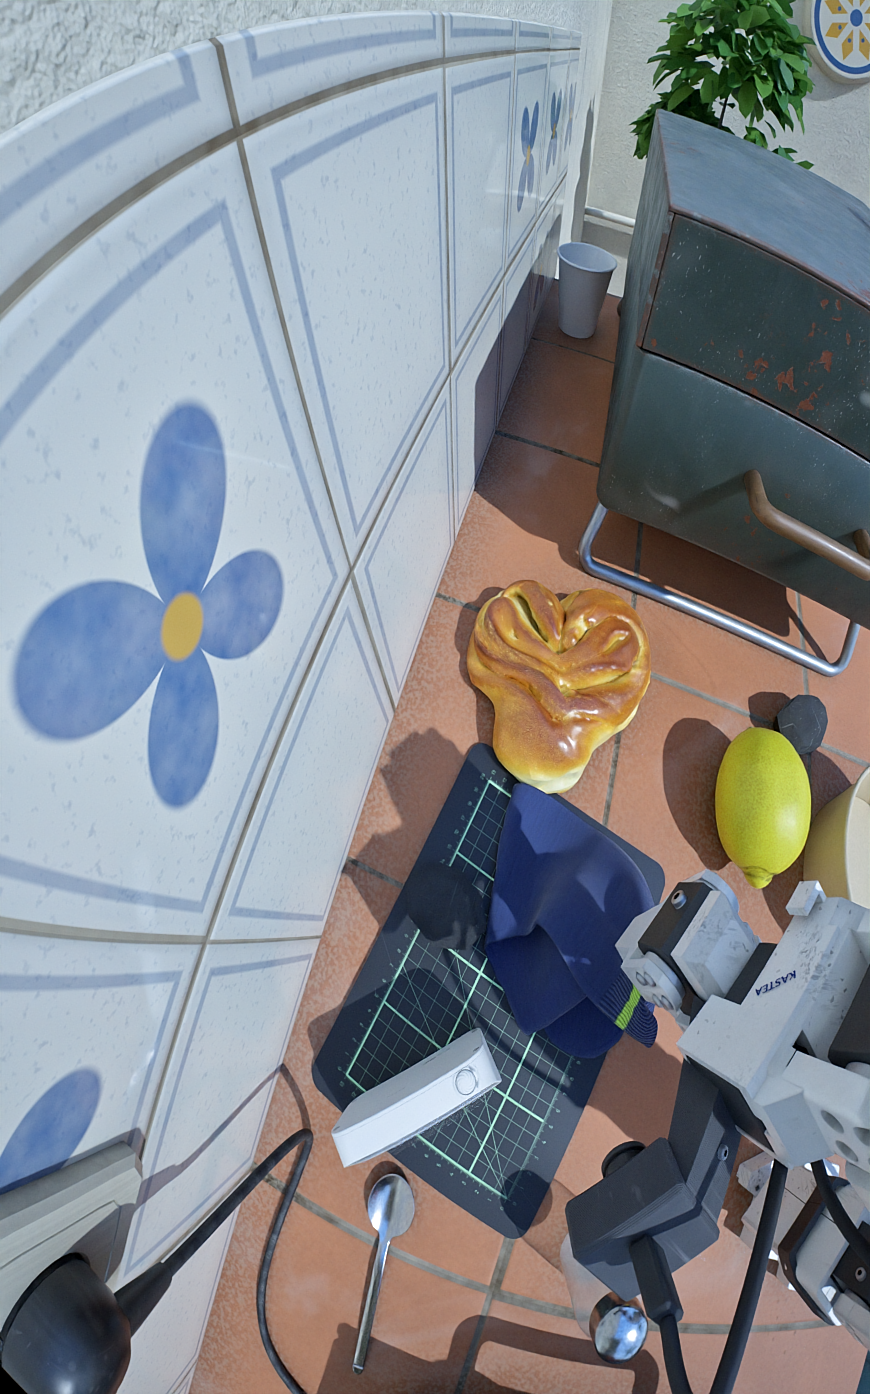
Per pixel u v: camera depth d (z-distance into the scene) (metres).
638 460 0.276
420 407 0.234
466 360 0.294
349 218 0.121
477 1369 0.155
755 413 0.214
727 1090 0.086
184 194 0.064
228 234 0.080
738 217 0.163
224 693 0.128
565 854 0.280
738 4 0.406
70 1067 0.074
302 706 0.184
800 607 0.379
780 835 0.233
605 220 1.052
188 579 0.102
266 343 0.106
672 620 0.371
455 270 0.226
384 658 0.281
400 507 0.245
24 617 0.058
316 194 0.102
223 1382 0.134
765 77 0.425
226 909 0.149
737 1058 0.085
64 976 0.074
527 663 0.303
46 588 0.062
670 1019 0.247
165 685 0.101
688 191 0.174
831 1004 0.080
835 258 0.162
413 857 0.294
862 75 0.470
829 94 0.552
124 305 0.062
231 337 0.093
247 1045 0.182
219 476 0.104
